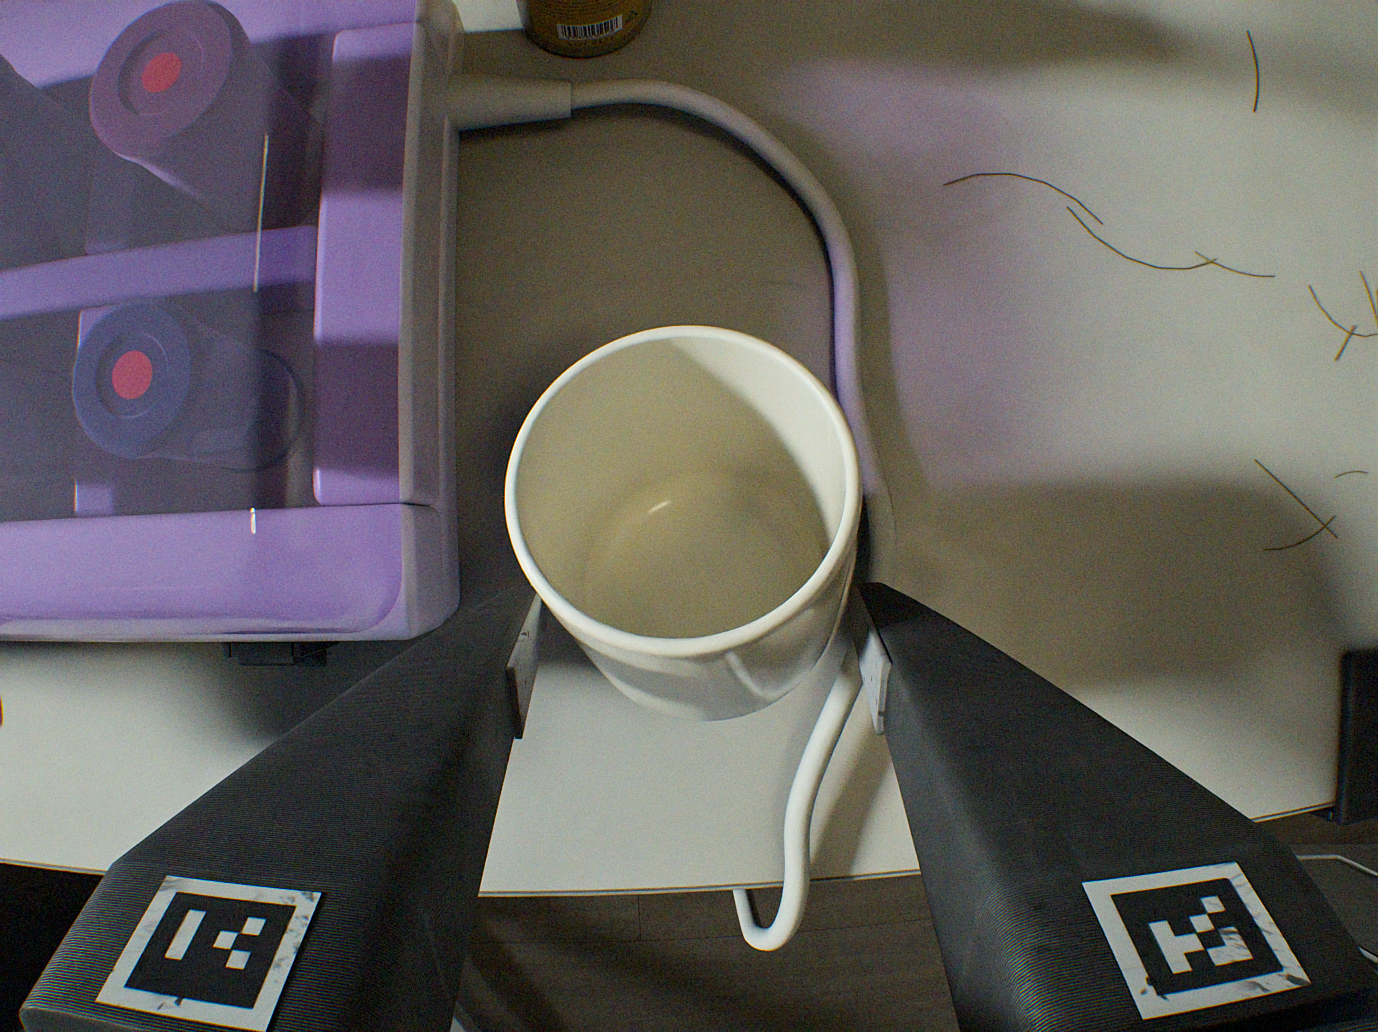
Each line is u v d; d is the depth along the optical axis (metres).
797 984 1.113
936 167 0.251
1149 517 0.255
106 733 0.235
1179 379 0.256
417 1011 0.082
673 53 0.246
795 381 0.154
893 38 0.251
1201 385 0.256
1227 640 0.257
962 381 0.251
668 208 0.246
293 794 0.100
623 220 0.245
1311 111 0.261
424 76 0.190
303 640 0.186
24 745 0.232
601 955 1.097
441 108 0.210
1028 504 0.252
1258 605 0.257
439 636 0.145
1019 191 0.253
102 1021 0.065
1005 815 0.098
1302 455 0.259
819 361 0.249
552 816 0.243
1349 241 0.261
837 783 0.248
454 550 0.228
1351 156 0.262
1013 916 0.084
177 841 0.089
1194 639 0.256
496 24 0.243
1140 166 0.256
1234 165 0.258
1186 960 0.074
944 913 0.102
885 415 0.250
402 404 0.187
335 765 0.107
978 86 0.252
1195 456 0.256
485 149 0.243
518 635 0.148
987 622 0.251
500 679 0.134
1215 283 0.257
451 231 0.227
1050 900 0.084
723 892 1.107
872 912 1.119
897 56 0.251
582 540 0.193
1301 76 0.261
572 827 0.244
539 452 0.156
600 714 0.244
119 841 0.235
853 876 0.249
